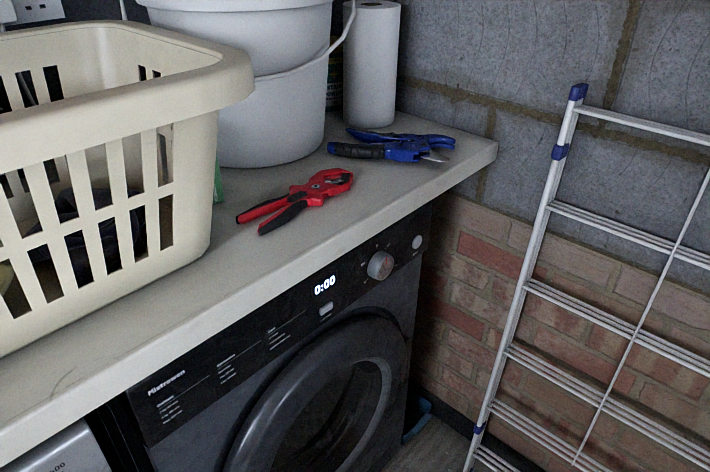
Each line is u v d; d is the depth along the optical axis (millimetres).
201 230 589
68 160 419
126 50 666
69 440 479
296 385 742
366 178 807
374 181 799
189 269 598
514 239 1013
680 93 705
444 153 895
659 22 687
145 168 482
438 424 1444
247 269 599
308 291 713
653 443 978
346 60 945
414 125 1012
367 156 858
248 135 792
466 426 1382
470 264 1126
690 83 691
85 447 494
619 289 896
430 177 813
